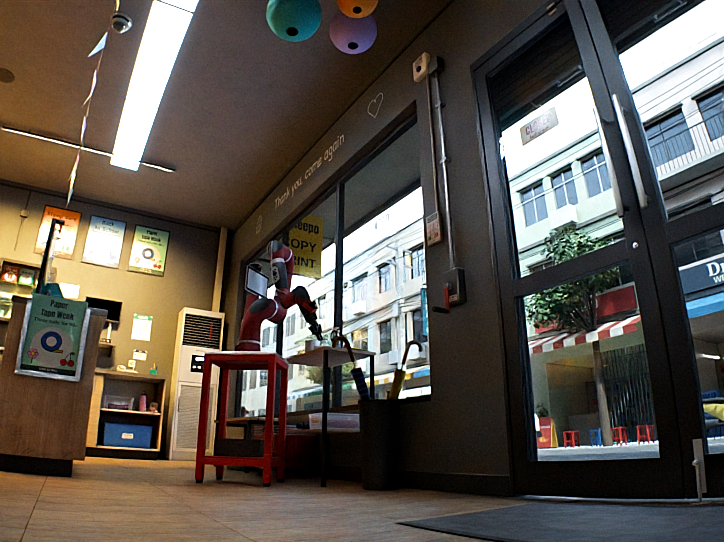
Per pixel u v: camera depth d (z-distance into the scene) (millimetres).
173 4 3021
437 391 2449
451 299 2409
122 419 5093
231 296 5987
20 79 3575
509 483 1944
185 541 1007
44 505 1270
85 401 2338
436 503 1803
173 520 1273
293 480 2960
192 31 3272
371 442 2430
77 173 5042
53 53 3349
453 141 2716
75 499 1482
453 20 2926
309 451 3271
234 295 5880
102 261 5477
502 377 2101
